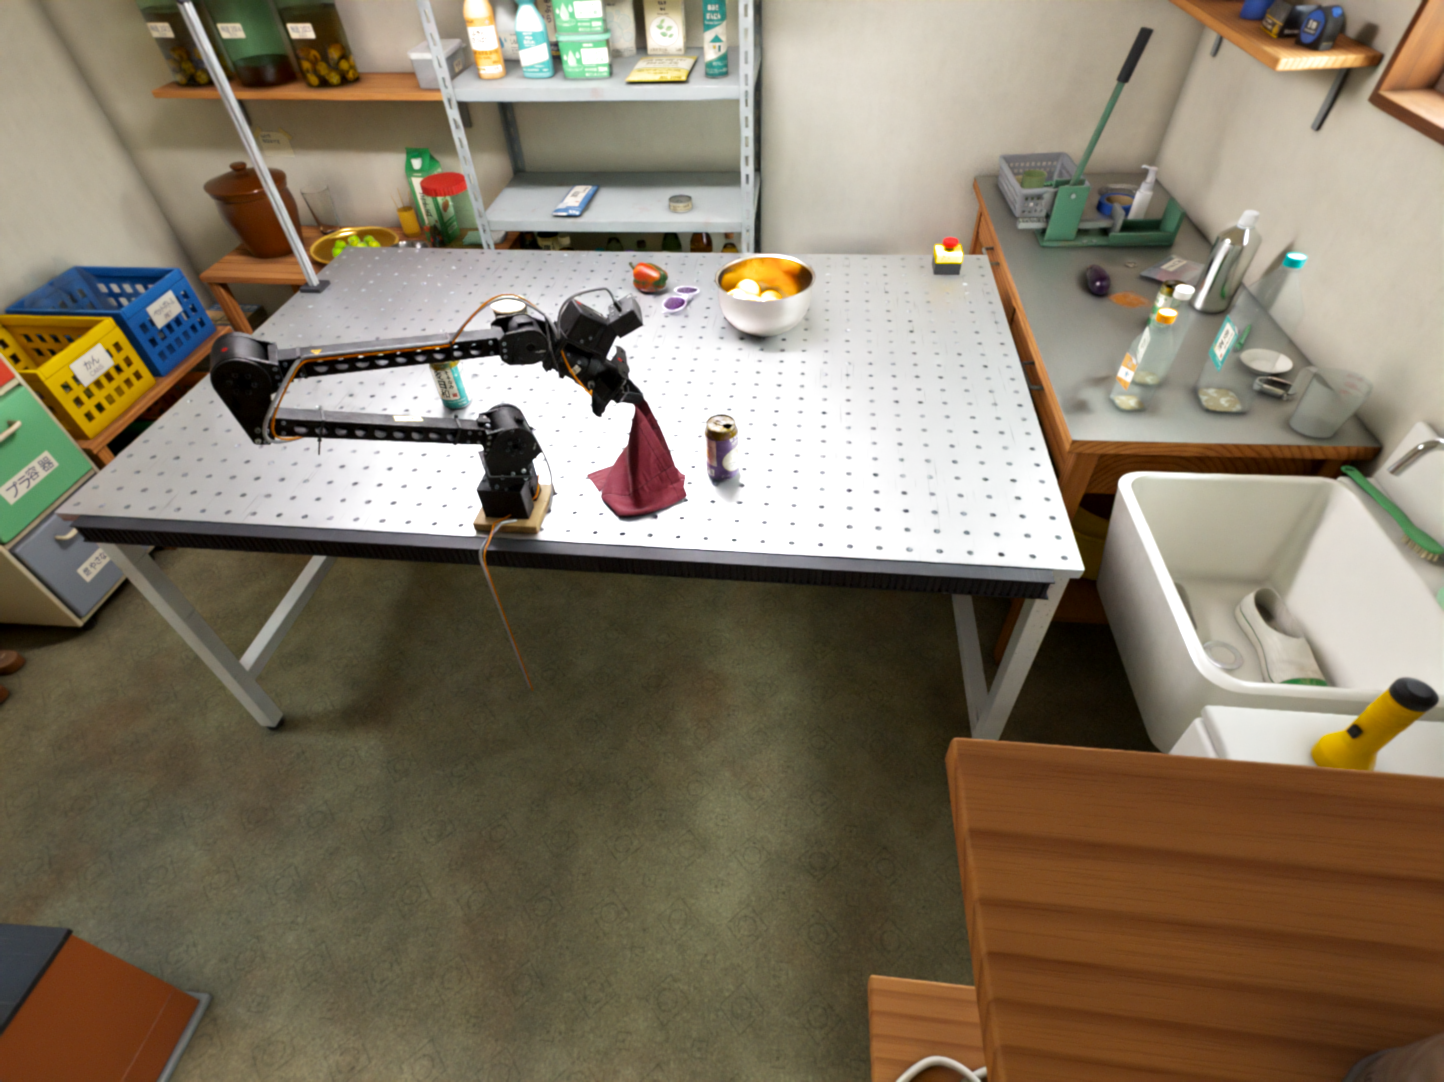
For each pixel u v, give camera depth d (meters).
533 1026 1.520
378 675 2.147
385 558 1.393
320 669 2.171
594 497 1.427
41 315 2.370
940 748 1.913
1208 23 1.815
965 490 1.398
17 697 2.150
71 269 2.565
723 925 1.636
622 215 2.364
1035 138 2.443
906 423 1.553
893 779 1.858
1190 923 0.283
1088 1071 0.252
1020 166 2.425
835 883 1.688
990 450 1.479
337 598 2.365
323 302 2.038
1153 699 1.343
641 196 2.469
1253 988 0.268
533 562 1.358
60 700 2.136
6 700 2.144
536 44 2.105
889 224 2.677
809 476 1.445
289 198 2.638
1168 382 1.632
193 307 2.651
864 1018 1.506
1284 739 0.965
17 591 2.157
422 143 2.653
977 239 2.601
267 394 1.049
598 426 1.589
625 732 1.981
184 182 2.852
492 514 1.365
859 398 1.624
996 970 0.274
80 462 2.217
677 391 1.672
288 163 2.757
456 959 1.612
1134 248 2.090
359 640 2.241
